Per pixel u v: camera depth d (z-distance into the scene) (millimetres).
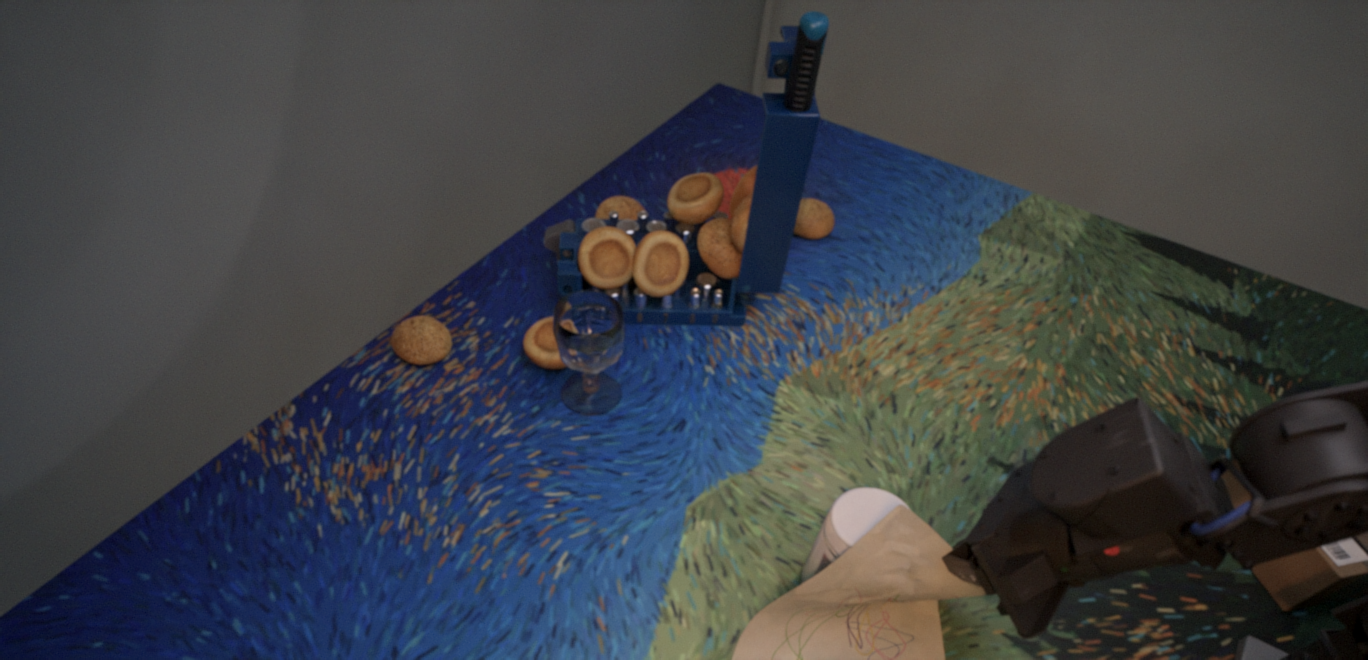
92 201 662
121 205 683
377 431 832
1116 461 406
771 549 762
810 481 813
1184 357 942
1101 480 409
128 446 816
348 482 792
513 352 909
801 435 849
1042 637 716
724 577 742
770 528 776
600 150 1211
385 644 690
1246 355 948
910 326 958
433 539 756
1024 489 536
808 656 694
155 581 719
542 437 835
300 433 827
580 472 809
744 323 944
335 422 838
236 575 725
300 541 749
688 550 758
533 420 849
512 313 948
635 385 885
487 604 717
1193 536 415
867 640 707
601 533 766
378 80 825
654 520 777
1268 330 976
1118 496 404
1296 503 380
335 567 734
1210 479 435
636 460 821
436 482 796
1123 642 716
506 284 979
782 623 676
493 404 861
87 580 717
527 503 784
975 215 1099
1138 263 1047
